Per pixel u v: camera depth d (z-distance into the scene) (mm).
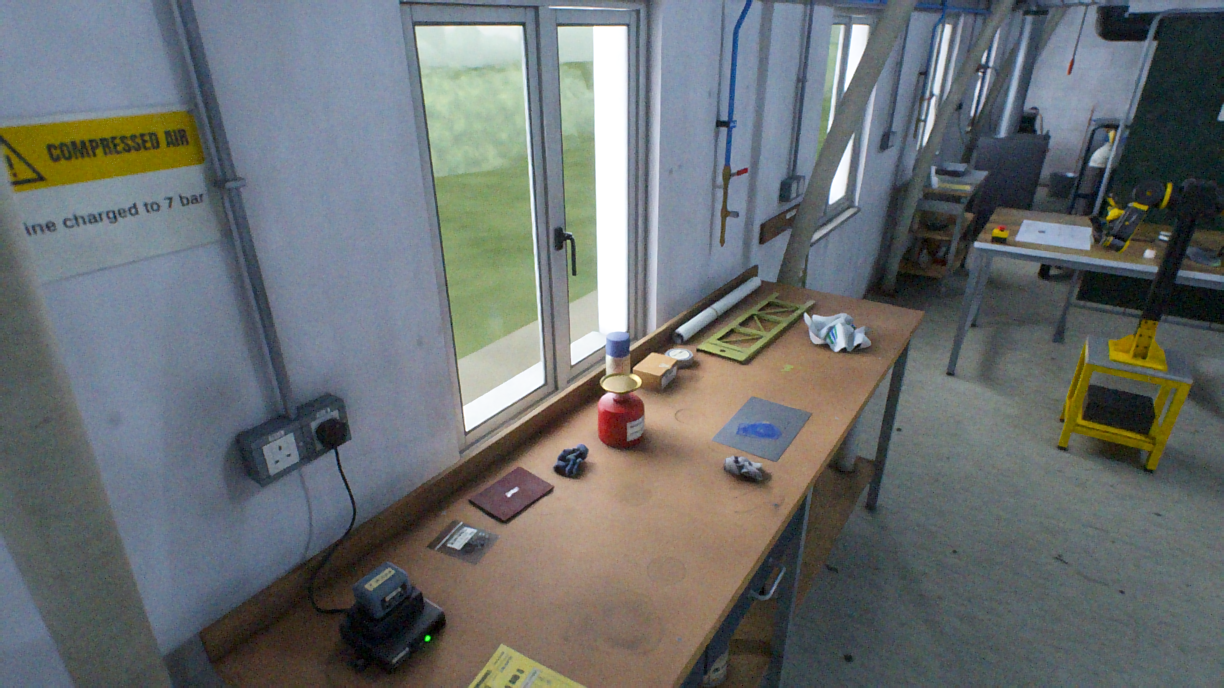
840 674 2034
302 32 1047
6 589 899
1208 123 3472
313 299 1175
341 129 1141
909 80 4421
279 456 1139
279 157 1065
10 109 787
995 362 3906
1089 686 1986
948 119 4277
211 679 1190
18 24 774
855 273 4475
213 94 932
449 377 1586
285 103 1052
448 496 1455
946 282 4783
